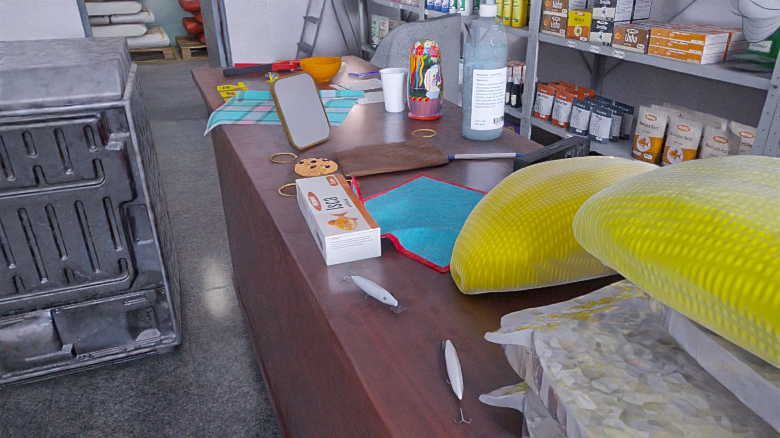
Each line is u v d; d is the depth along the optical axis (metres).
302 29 5.365
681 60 1.946
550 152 0.888
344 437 0.802
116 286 1.840
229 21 4.356
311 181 0.870
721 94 2.261
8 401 1.823
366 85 1.605
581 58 2.934
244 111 1.383
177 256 2.626
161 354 2.005
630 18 2.210
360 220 0.746
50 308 1.808
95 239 1.760
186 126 4.478
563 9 2.429
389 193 0.918
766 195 0.348
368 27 5.573
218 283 2.411
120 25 6.693
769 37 1.760
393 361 0.557
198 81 1.695
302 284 0.722
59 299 1.798
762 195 0.349
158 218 1.891
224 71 1.743
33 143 1.606
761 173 0.379
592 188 0.626
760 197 0.348
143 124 1.947
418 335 0.592
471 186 0.943
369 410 0.524
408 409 0.500
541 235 0.605
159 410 1.767
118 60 1.689
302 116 1.129
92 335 1.887
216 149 1.880
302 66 1.639
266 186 0.961
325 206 0.787
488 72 1.086
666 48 1.991
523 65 2.945
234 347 2.029
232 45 4.429
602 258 0.435
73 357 1.872
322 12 4.844
